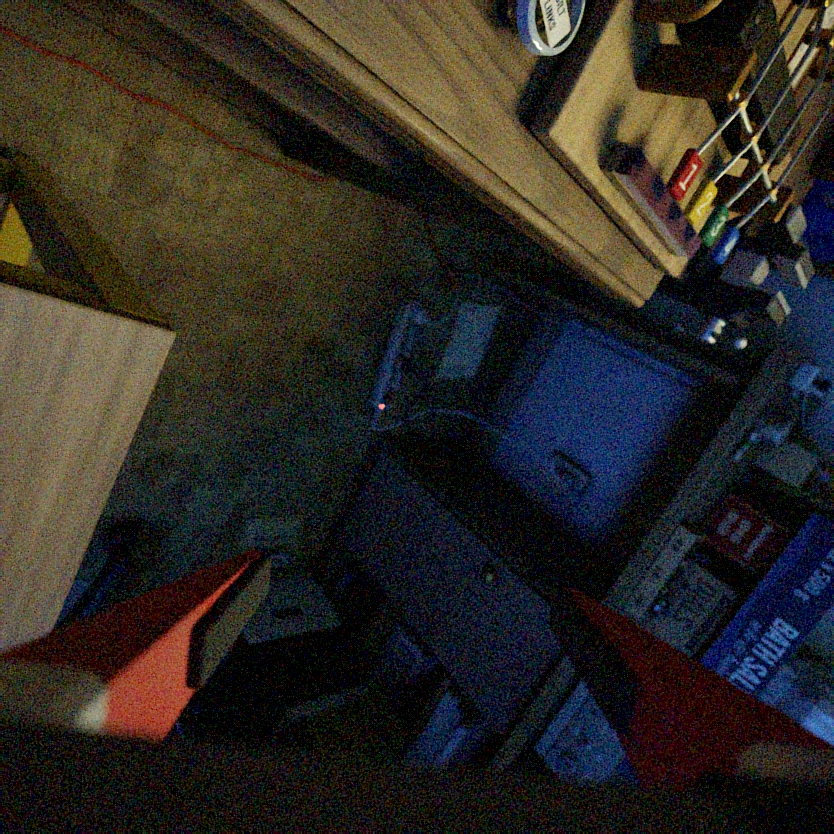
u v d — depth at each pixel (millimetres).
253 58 482
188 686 65
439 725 1149
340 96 251
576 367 1461
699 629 913
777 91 322
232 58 472
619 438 1356
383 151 607
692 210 318
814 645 912
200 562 1223
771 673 806
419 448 1452
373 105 237
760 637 821
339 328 1136
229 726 1167
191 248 871
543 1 230
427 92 245
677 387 1279
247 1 187
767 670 809
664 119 328
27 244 623
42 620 372
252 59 482
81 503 347
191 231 858
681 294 552
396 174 632
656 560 846
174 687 61
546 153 310
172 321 911
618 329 1002
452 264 1243
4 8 610
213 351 985
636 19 272
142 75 719
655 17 264
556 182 327
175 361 950
